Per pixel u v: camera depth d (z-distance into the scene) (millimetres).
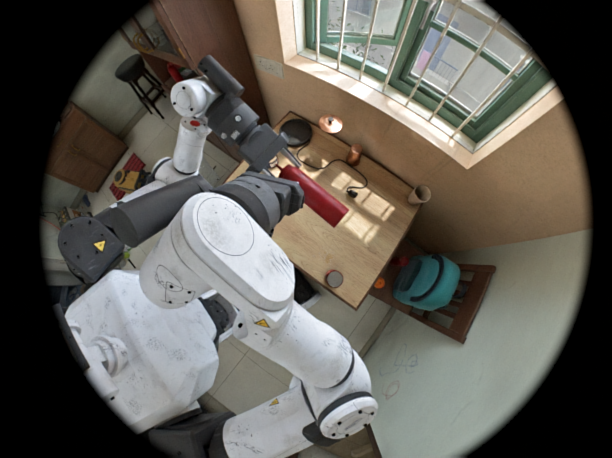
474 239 921
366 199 912
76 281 1394
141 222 114
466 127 630
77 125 1130
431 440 432
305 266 847
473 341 616
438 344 787
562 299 358
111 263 265
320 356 177
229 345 1430
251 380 1365
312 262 850
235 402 1312
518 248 664
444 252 1289
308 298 1398
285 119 1014
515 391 329
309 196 411
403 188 925
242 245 134
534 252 565
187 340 274
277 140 384
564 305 342
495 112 499
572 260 379
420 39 476
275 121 1269
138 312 229
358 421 177
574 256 377
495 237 782
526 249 615
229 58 708
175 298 140
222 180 1744
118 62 1279
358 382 199
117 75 1216
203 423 206
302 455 1048
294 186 297
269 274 142
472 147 647
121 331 201
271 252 158
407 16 423
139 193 361
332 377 182
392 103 683
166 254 116
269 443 177
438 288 736
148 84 1767
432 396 592
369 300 1517
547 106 280
